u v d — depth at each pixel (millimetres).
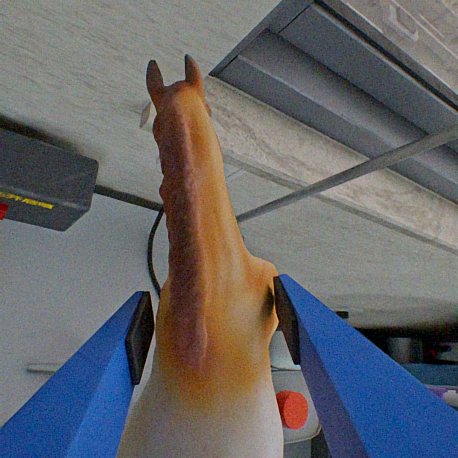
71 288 454
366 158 519
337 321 98
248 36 343
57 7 260
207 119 123
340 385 73
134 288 496
